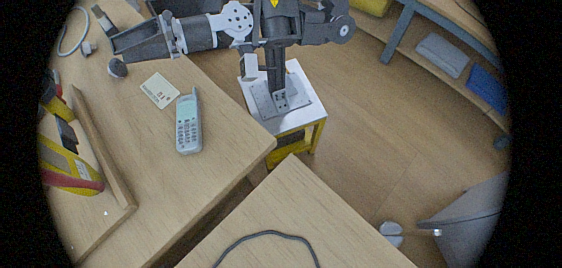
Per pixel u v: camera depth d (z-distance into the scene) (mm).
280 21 363
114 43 273
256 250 338
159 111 465
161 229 356
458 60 1329
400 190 1208
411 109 1441
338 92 1527
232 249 340
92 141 401
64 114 407
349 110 1458
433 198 1173
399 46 1454
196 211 369
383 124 1400
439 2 1027
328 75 1598
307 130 1240
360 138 1364
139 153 422
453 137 1333
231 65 1686
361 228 344
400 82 1546
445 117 1402
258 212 364
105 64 547
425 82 1539
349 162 1298
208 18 318
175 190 386
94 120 465
